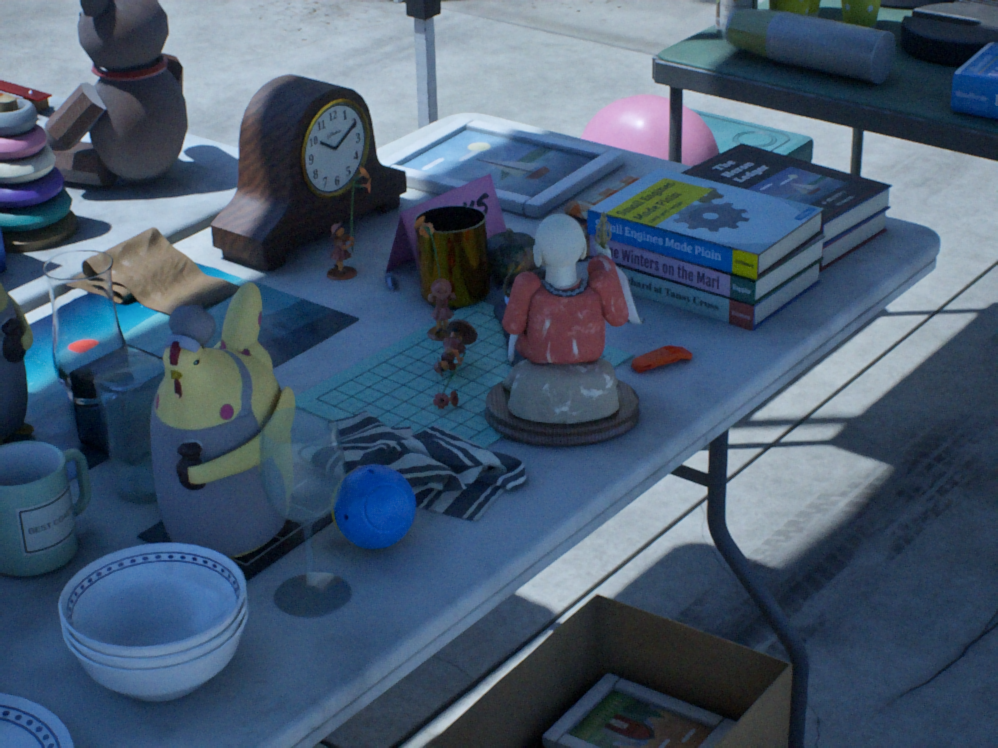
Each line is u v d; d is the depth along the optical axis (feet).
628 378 6.620
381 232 7.756
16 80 16.849
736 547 8.206
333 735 8.785
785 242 6.958
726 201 7.204
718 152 11.356
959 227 13.593
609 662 8.484
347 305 7.175
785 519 10.296
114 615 5.209
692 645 8.155
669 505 10.449
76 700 5.108
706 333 6.904
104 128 7.985
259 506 5.580
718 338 6.868
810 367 11.802
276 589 5.547
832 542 10.089
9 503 5.495
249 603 5.488
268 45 17.505
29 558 5.586
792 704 8.301
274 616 5.429
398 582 5.564
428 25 9.975
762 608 8.192
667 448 6.226
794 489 10.561
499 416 6.261
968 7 9.986
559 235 6.019
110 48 7.851
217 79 16.723
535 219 7.834
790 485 10.599
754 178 7.650
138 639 5.190
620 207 7.178
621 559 9.999
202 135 15.536
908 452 10.879
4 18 18.453
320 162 7.476
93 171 8.134
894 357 11.891
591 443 6.224
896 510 10.347
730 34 9.739
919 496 10.465
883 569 9.856
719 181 7.631
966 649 9.235
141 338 6.966
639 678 8.417
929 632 9.366
